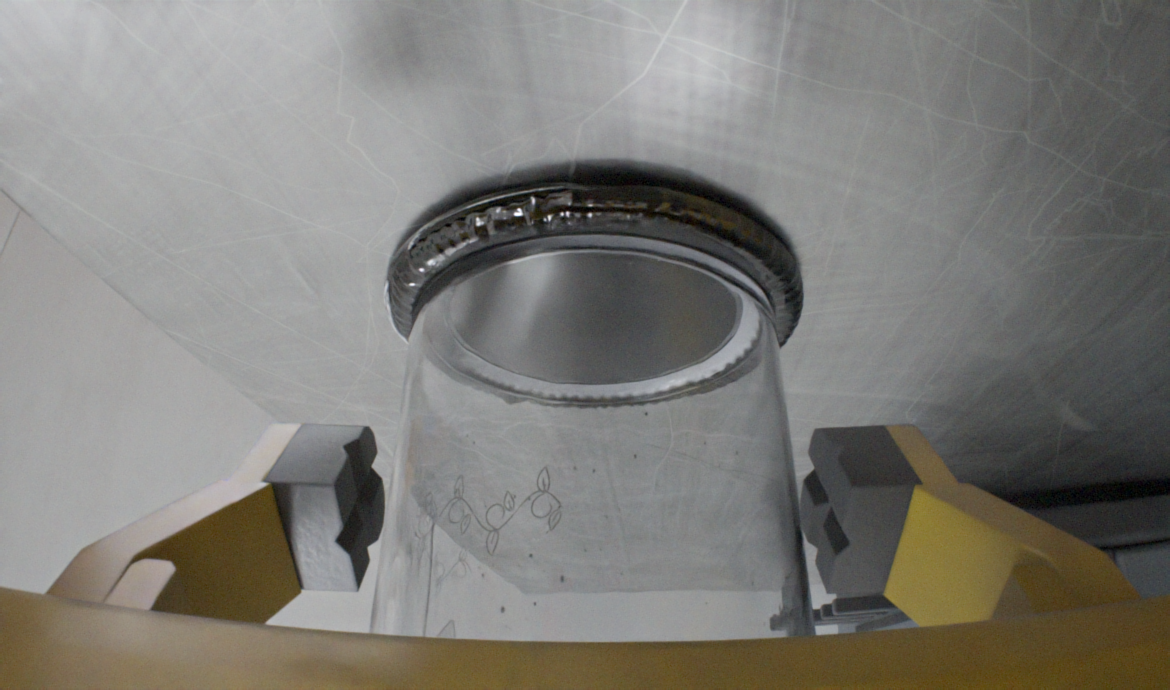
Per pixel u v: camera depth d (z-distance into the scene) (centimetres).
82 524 64.8
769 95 8.7
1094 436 21.3
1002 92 8.3
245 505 7.8
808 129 9.2
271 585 8.4
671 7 7.5
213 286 13.0
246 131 9.2
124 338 74.2
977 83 8.2
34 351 75.2
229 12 7.3
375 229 11.5
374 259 12.3
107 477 66.8
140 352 73.1
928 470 8.3
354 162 9.9
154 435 68.4
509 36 7.9
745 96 8.7
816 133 9.3
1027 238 11.2
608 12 7.6
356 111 9.0
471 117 9.1
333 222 11.2
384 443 21.6
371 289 13.2
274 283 13.0
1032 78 8.0
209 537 7.4
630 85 8.6
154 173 9.9
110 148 9.3
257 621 8.3
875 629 36.0
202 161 9.7
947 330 14.5
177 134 9.1
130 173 9.8
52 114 8.5
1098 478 26.7
